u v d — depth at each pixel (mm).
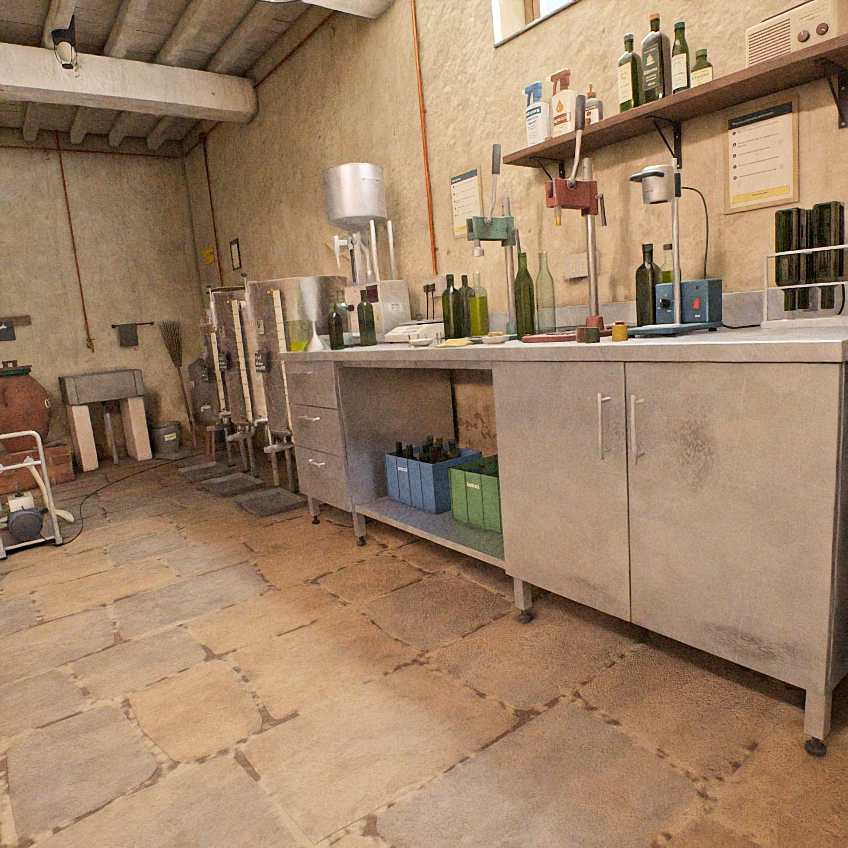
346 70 3300
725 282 1870
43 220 5033
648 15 1904
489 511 2229
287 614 2154
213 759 1429
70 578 2662
